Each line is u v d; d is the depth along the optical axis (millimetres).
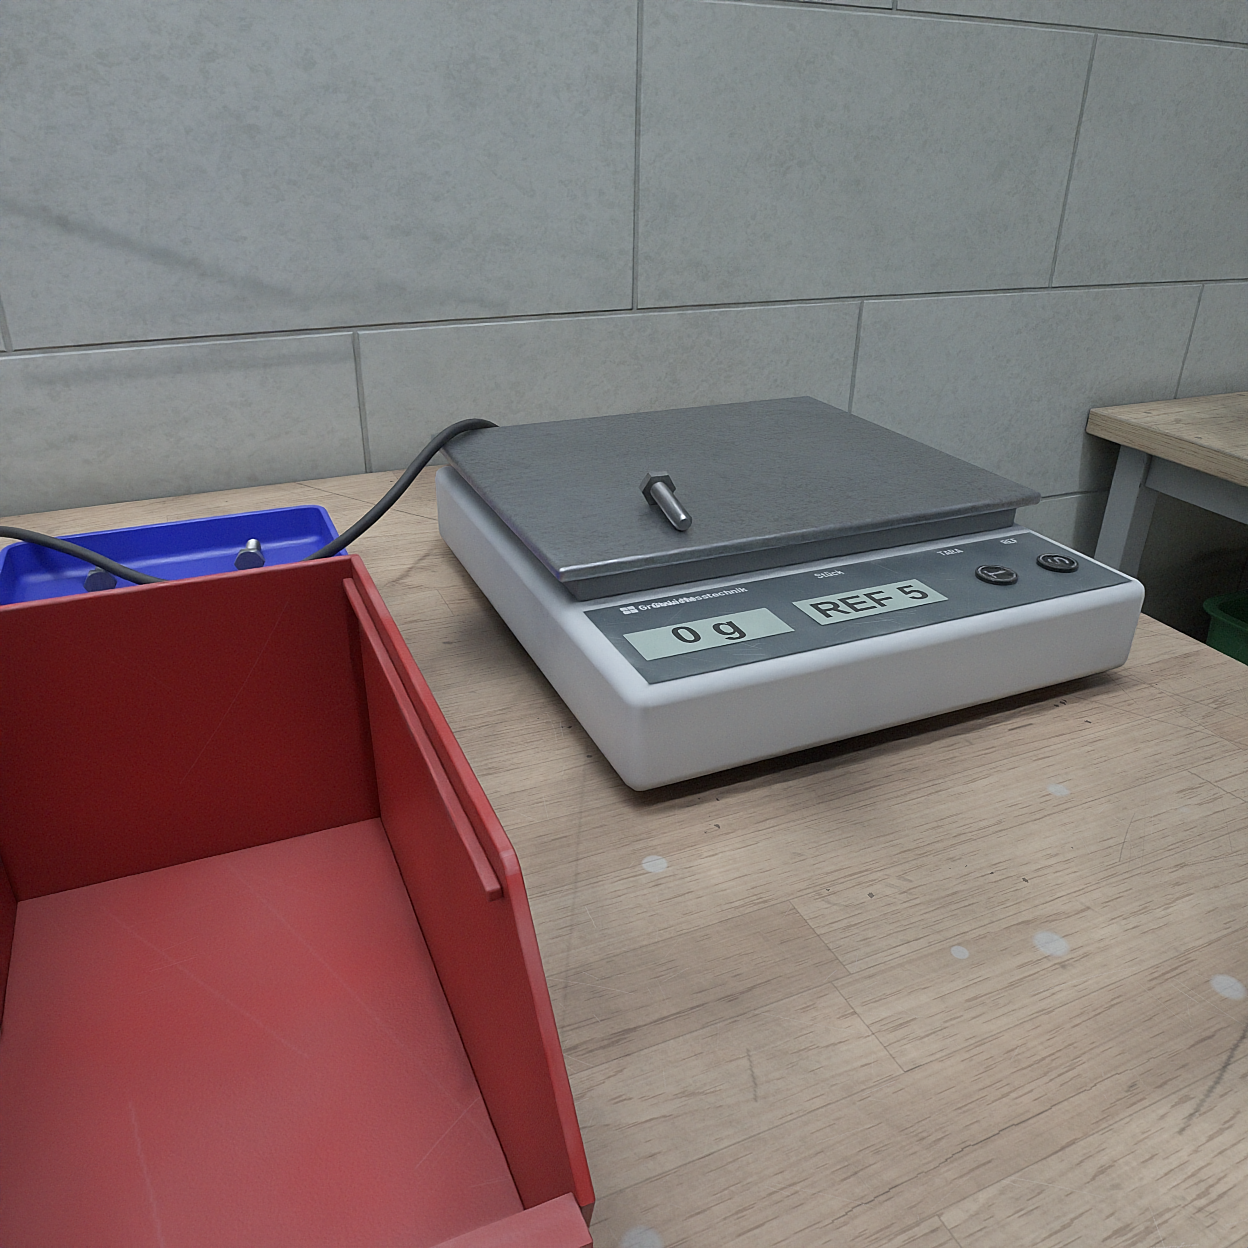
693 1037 329
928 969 357
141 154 694
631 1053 323
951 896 392
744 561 512
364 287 793
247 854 401
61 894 377
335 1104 299
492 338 853
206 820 392
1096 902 389
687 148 852
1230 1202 278
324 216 759
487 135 783
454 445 638
